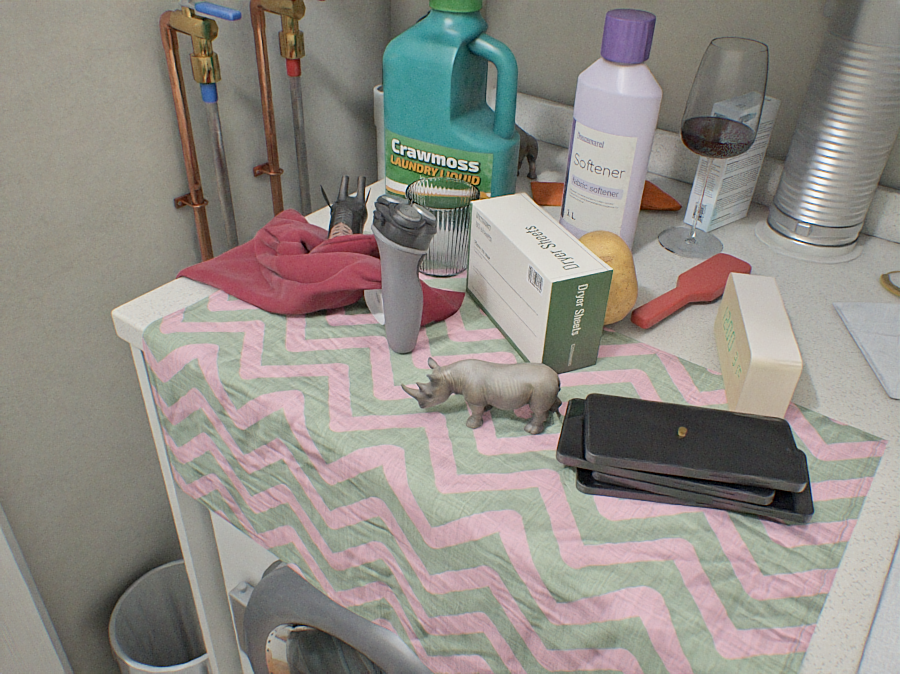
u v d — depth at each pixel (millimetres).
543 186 1049
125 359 1087
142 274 1057
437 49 828
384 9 1253
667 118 1075
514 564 558
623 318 798
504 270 726
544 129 1175
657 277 868
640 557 547
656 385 708
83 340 1020
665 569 540
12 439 989
